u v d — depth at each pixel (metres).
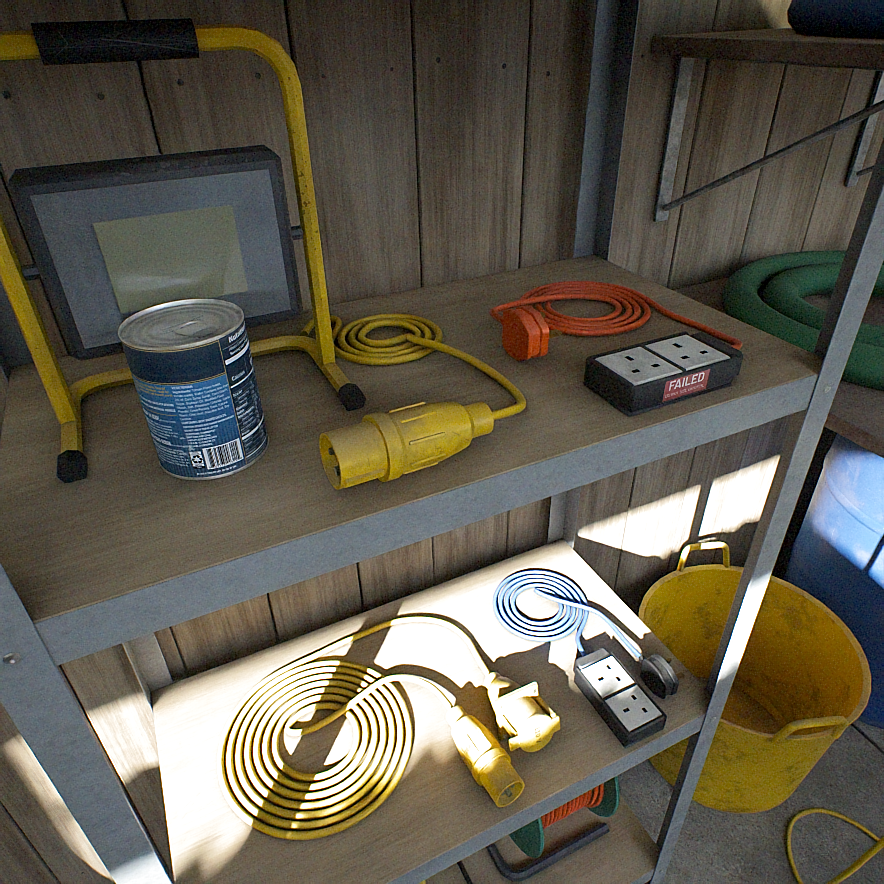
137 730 1.051
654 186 0.967
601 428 0.556
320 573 0.475
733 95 0.949
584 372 0.640
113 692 0.992
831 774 1.419
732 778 1.258
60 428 0.576
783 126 1.019
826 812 1.347
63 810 1.067
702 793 1.331
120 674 0.981
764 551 0.756
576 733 0.907
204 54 0.649
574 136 0.871
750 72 0.942
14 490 0.503
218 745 0.905
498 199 0.867
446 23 0.732
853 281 0.577
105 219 0.482
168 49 0.458
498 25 0.758
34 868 1.105
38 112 0.616
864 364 0.779
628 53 0.782
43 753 0.442
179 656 1.015
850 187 1.156
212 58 0.654
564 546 1.217
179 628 0.988
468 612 1.091
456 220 0.855
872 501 1.281
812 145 1.065
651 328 0.721
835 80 1.019
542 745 0.868
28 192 0.454
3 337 0.665
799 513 1.678
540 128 0.844
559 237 0.939
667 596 1.476
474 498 0.506
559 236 0.938
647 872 1.178
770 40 0.706
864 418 0.744
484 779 0.822
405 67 0.735
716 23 0.880
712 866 1.274
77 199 0.502
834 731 1.133
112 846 0.518
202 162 0.494
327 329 0.618
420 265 0.866
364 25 0.697
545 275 0.869
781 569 1.791
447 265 0.882
